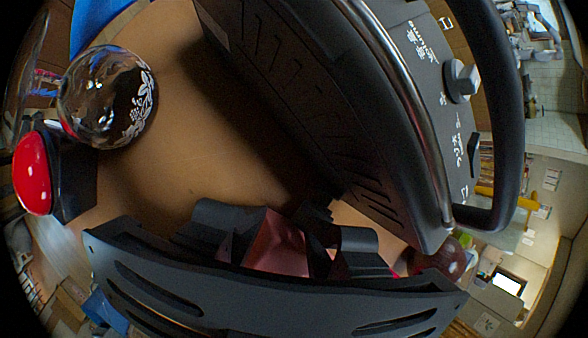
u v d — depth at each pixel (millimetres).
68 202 60
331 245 79
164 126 139
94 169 105
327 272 93
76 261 433
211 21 83
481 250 685
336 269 67
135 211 137
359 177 88
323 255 105
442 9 788
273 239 113
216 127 157
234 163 168
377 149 57
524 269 1091
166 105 136
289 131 147
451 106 62
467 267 348
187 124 147
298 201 196
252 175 176
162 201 148
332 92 53
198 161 156
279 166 183
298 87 71
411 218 70
